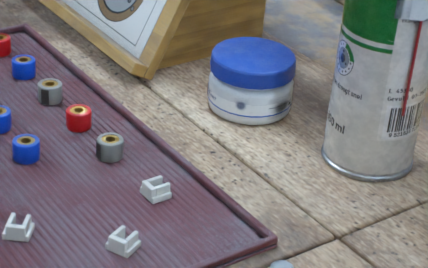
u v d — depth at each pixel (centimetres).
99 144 62.9
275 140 68.1
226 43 71.1
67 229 56.8
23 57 73.0
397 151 63.3
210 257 55.5
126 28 75.8
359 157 63.4
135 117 67.9
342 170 64.5
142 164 63.7
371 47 59.4
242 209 59.0
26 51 77.0
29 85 72.2
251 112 68.7
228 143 67.3
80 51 78.3
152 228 57.5
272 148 67.1
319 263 56.1
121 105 69.3
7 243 55.2
